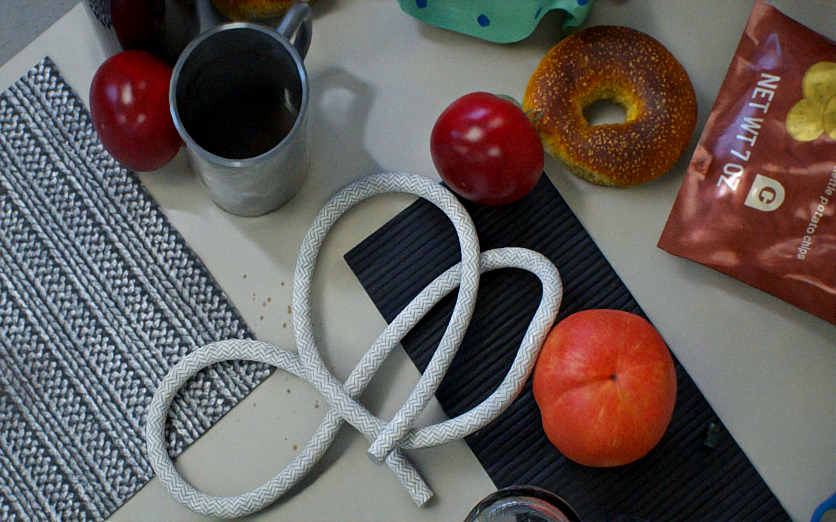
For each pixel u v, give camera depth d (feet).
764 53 2.859
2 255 2.905
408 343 2.828
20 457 2.810
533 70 2.964
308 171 2.931
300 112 2.627
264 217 2.912
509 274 2.853
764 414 2.787
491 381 2.806
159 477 2.764
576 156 2.849
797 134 2.780
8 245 2.909
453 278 2.817
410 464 2.758
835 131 2.767
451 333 2.762
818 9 2.974
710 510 2.735
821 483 2.754
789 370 2.805
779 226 2.751
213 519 2.777
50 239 2.909
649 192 2.897
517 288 2.846
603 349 2.561
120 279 2.885
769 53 2.851
